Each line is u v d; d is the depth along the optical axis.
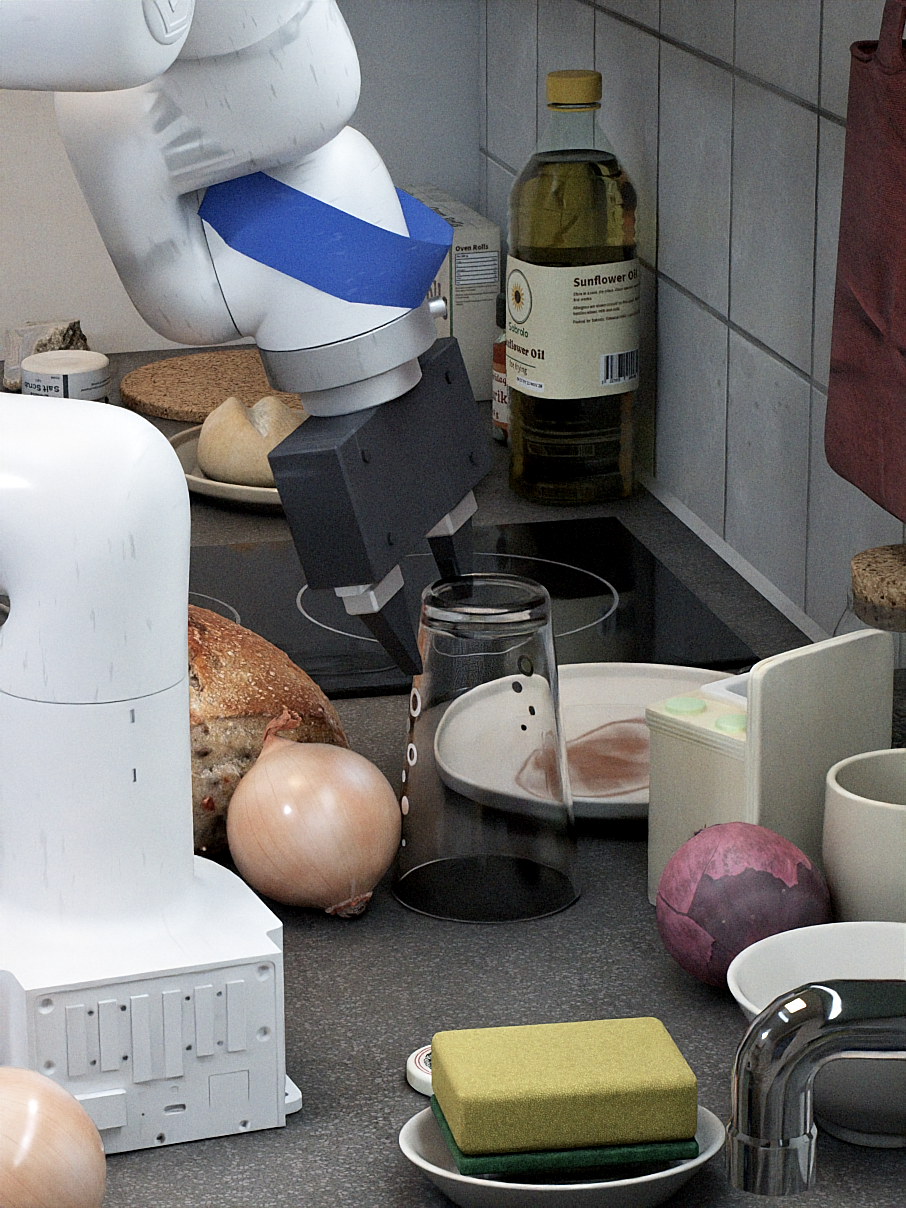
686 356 2.166
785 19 1.931
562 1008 1.489
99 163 1.456
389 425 1.539
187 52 1.410
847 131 1.632
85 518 1.337
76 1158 1.255
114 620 1.349
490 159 2.634
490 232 2.456
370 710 1.866
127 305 2.676
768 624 1.977
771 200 1.979
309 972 1.537
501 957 1.544
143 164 1.448
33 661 1.361
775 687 1.511
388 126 2.656
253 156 1.449
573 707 1.838
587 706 1.839
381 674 1.903
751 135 2.006
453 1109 1.299
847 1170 1.335
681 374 2.180
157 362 2.605
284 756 1.587
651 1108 1.292
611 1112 1.291
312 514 1.522
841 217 1.645
